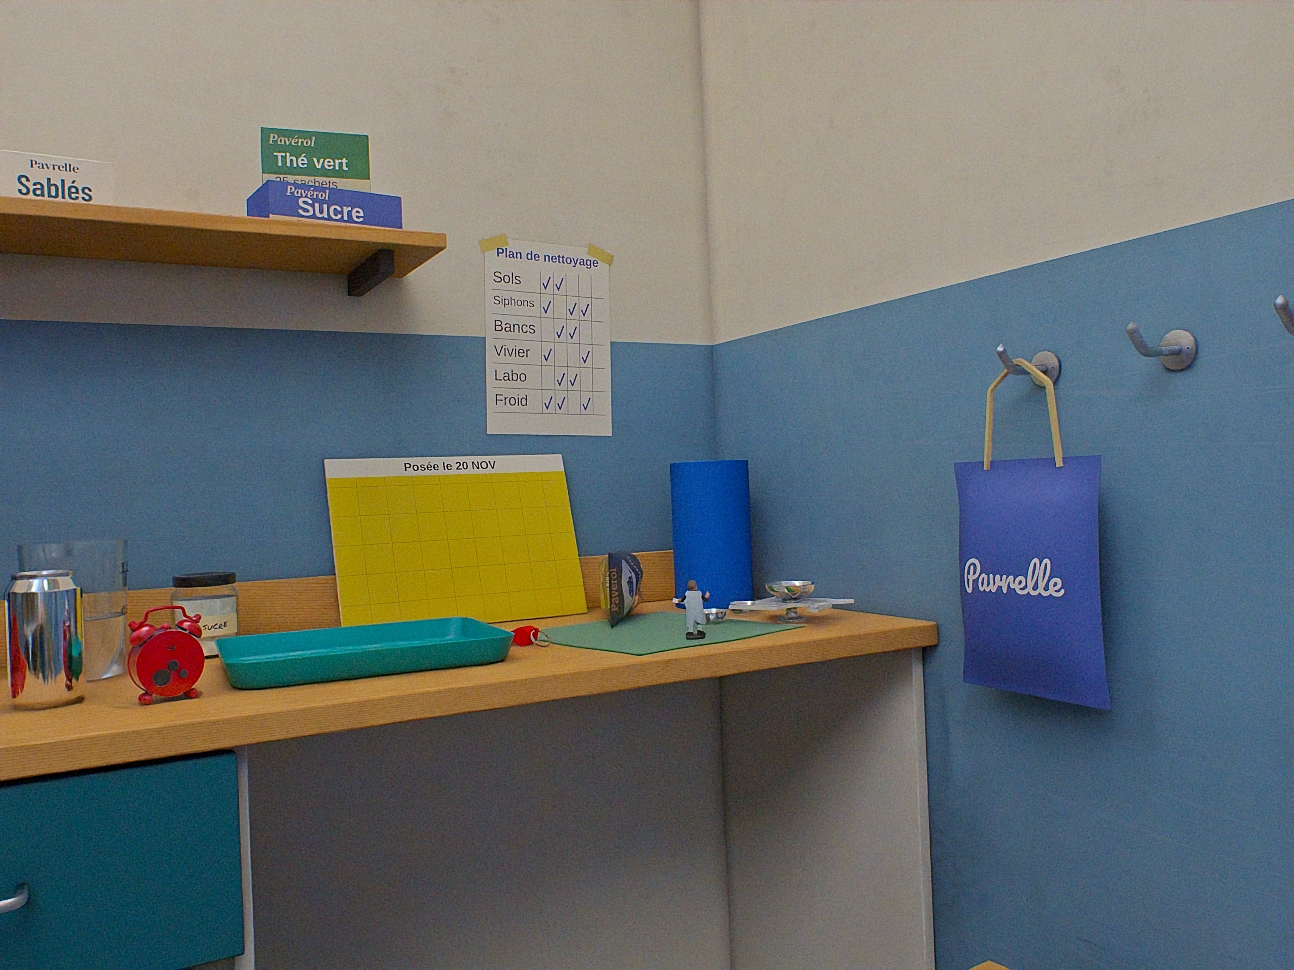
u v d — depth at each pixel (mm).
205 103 1395
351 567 1424
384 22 1514
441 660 1112
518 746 1576
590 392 1660
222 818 927
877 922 1427
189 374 1378
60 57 1314
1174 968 1065
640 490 1700
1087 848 1152
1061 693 1121
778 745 1613
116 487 1333
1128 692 1101
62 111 1313
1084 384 1136
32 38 1299
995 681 1200
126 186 1347
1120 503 1102
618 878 1652
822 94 1502
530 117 1622
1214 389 1009
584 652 1196
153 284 1359
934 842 1356
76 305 1316
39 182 1191
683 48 1760
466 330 1564
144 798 897
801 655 1228
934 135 1316
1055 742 1184
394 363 1510
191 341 1380
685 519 1567
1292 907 960
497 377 1584
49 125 1306
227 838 928
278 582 1414
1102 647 1073
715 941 1736
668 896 1694
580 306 1655
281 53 1444
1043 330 1181
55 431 1302
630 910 1661
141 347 1351
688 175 1759
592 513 1658
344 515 1441
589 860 1628
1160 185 1051
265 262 1382
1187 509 1037
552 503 1594
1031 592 1111
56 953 863
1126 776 1106
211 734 917
